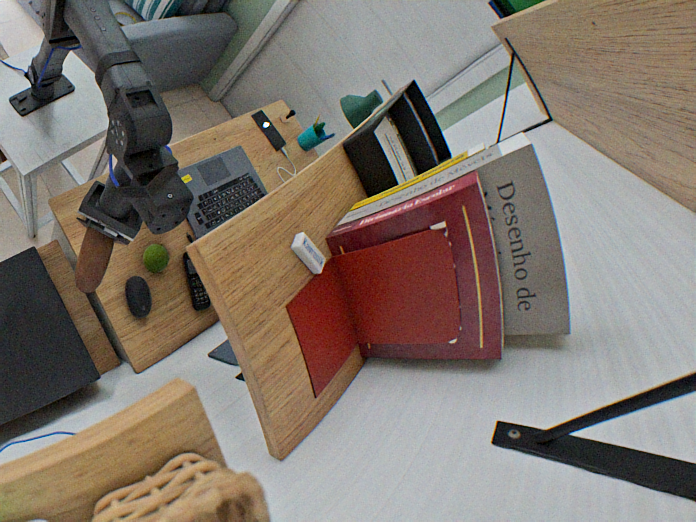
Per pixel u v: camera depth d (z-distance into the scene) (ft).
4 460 1.610
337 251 0.705
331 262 0.723
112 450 0.397
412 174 0.829
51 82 2.329
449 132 0.926
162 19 3.633
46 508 0.371
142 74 0.994
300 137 2.536
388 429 0.318
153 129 0.982
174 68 4.460
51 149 2.391
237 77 4.684
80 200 2.392
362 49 1.962
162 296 2.220
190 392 0.417
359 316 0.638
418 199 0.364
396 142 0.873
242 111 5.063
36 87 2.312
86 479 0.385
